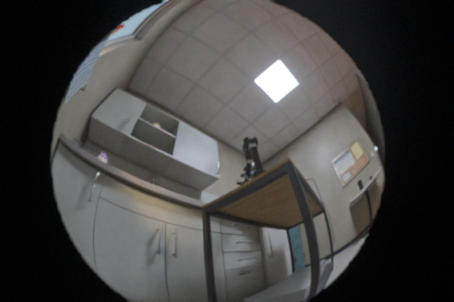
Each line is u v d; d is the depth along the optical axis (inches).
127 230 22.19
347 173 70.14
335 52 49.82
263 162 140.37
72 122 22.11
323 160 91.80
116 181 26.16
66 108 14.17
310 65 68.41
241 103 93.95
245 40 60.81
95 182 21.94
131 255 19.32
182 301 17.73
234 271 31.75
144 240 23.49
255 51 66.30
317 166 94.69
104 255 14.62
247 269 34.62
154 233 26.03
